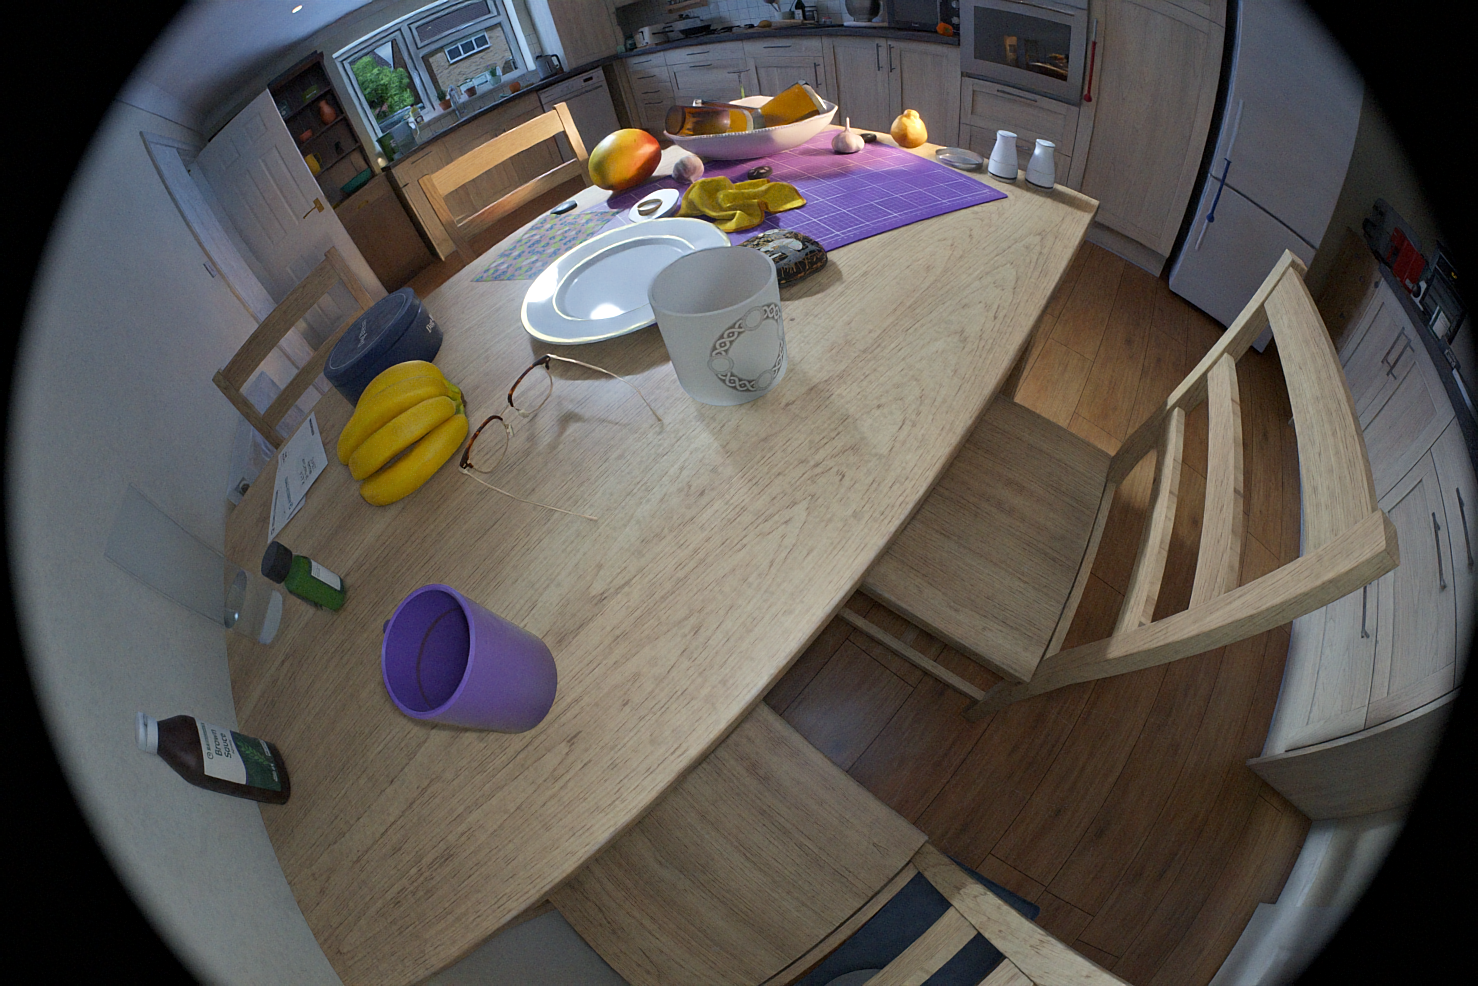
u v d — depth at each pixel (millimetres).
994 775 760
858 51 1661
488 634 224
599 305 495
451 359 523
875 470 337
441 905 191
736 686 271
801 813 452
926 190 574
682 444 377
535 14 2081
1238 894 314
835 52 1740
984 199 548
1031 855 636
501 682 224
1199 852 466
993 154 562
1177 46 583
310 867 189
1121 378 1235
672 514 344
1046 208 532
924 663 761
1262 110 447
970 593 561
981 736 813
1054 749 755
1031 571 558
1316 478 145
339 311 2201
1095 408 1191
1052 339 1367
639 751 255
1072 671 402
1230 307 1171
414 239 2502
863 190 588
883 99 1835
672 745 255
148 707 145
